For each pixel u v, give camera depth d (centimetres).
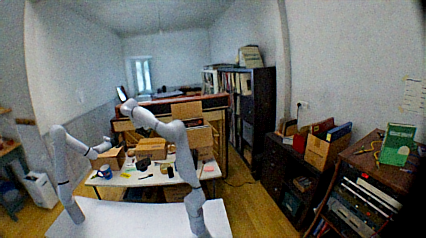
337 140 70.5
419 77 26.2
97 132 254.9
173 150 139.4
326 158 70.9
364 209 28.4
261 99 166.2
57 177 60.3
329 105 98.3
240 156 216.0
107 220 70.6
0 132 116.9
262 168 151.3
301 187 93.6
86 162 200.4
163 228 67.9
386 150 29.9
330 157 71.7
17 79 114.7
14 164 123.8
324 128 87.5
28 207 99.4
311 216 79.1
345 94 82.3
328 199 51.2
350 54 74.9
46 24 144.5
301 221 78.9
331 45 90.9
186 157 63.3
